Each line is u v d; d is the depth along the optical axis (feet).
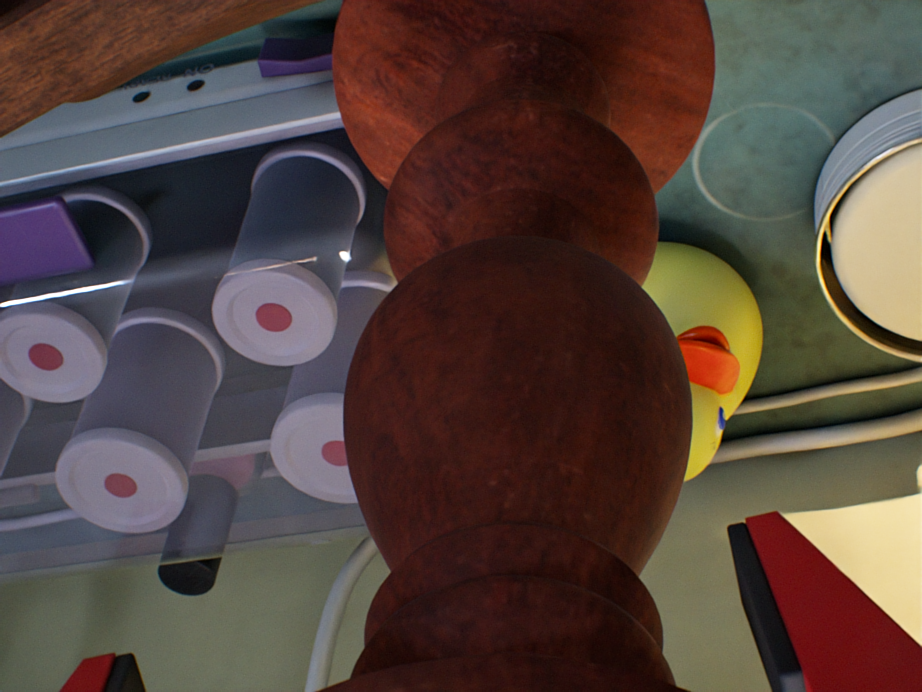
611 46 1.150
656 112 1.188
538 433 0.751
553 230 0.950
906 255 1.813
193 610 2.287
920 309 1.857
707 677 1.968
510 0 1.136
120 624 2.308
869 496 2.092
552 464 0.743
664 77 1.176
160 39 1.227
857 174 1.753
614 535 0.745
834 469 2.140
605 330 0.797
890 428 2.054
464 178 0.973
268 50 1.764
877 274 1.834
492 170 0.969
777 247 1.932
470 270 0.819
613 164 0.977
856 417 2.078
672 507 0.812
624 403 0.779
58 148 1.795
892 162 1.752
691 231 1.931
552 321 0.790
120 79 1.503
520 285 0.805
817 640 0.522
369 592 2.219
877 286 1.844
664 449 0.793
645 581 2.099
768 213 1.905
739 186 1.886
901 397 2.051
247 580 2.299
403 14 1.160
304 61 1.748
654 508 0.781
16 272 1.655
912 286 1.838
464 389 0.769
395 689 0.537
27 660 2.309
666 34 1.164
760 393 2.069
